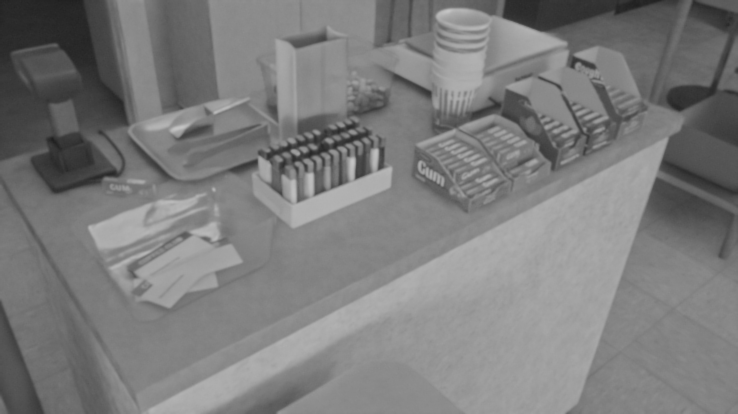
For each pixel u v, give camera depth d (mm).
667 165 2367
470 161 907
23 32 3849
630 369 1838
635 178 1174
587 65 1063
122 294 725
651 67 3739
